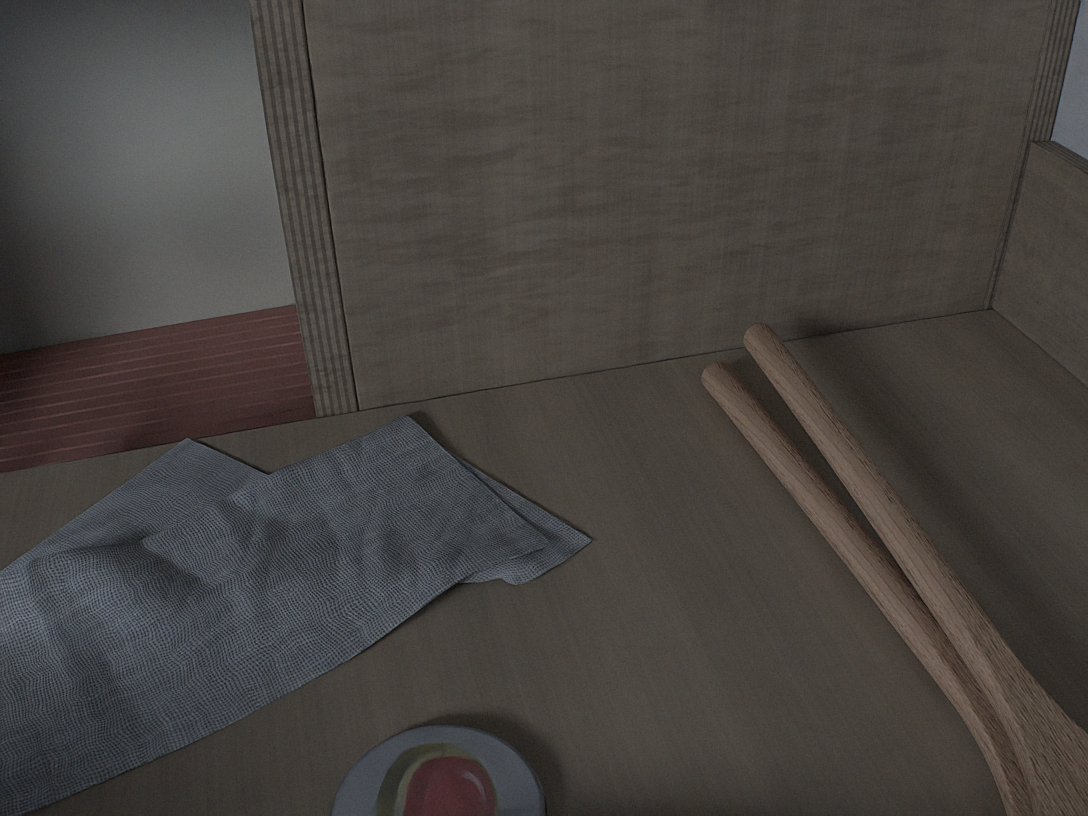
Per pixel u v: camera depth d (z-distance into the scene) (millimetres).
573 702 278
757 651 293
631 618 305
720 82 361
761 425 366
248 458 372
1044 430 383
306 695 280
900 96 385
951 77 386
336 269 363
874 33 365
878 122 390
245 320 706
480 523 337
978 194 427
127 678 281
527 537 329
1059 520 338
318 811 248
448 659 292
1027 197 424
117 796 249
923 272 445
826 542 332
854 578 317
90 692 277
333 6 306
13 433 594
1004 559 323
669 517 344
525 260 383
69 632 291
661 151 372
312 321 372
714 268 411
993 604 306
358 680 285
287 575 310
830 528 323
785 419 391
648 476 362
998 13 374
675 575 320
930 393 405
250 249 696
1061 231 406
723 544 332
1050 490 352
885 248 430
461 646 296
